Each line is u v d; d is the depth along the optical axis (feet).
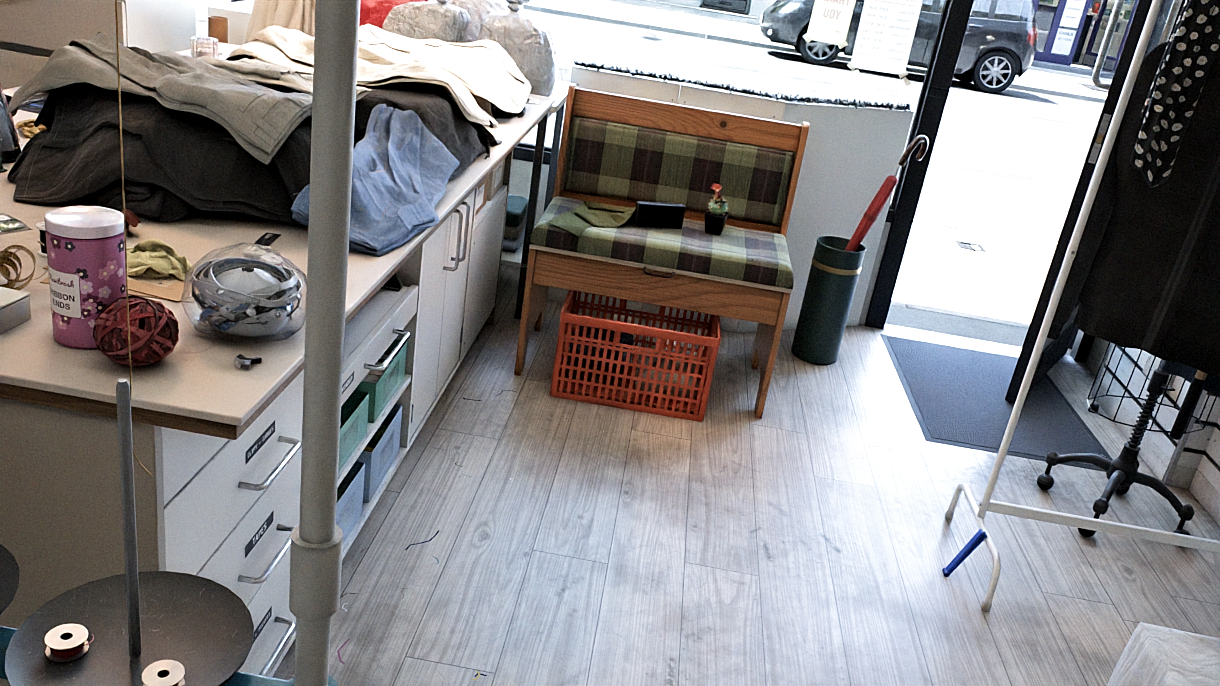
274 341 4.422
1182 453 10.566
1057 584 8.631
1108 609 8.394
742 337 12.885
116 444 3.998
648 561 8.064
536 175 11.652
